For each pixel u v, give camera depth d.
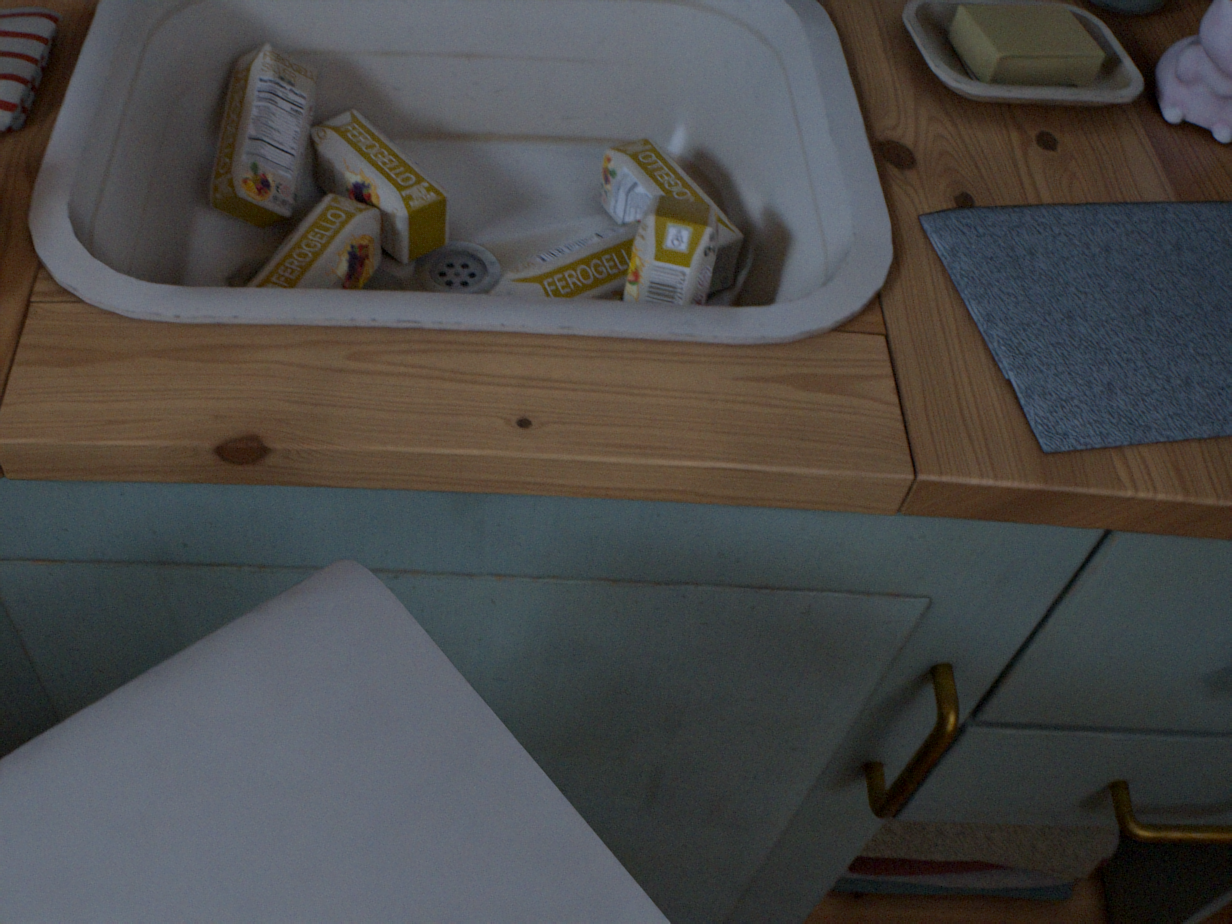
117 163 0.665
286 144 0.736
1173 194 0.623
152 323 0.570
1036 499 0.533
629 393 0.548
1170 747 0.745
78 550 0.626
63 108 0.641
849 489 0.538
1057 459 0.533
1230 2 0.579
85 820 0.427
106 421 0.542
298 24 0.755
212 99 0.772
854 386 0.551
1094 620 0.629
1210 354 0.560
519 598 0.641
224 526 0.603
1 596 0.662
